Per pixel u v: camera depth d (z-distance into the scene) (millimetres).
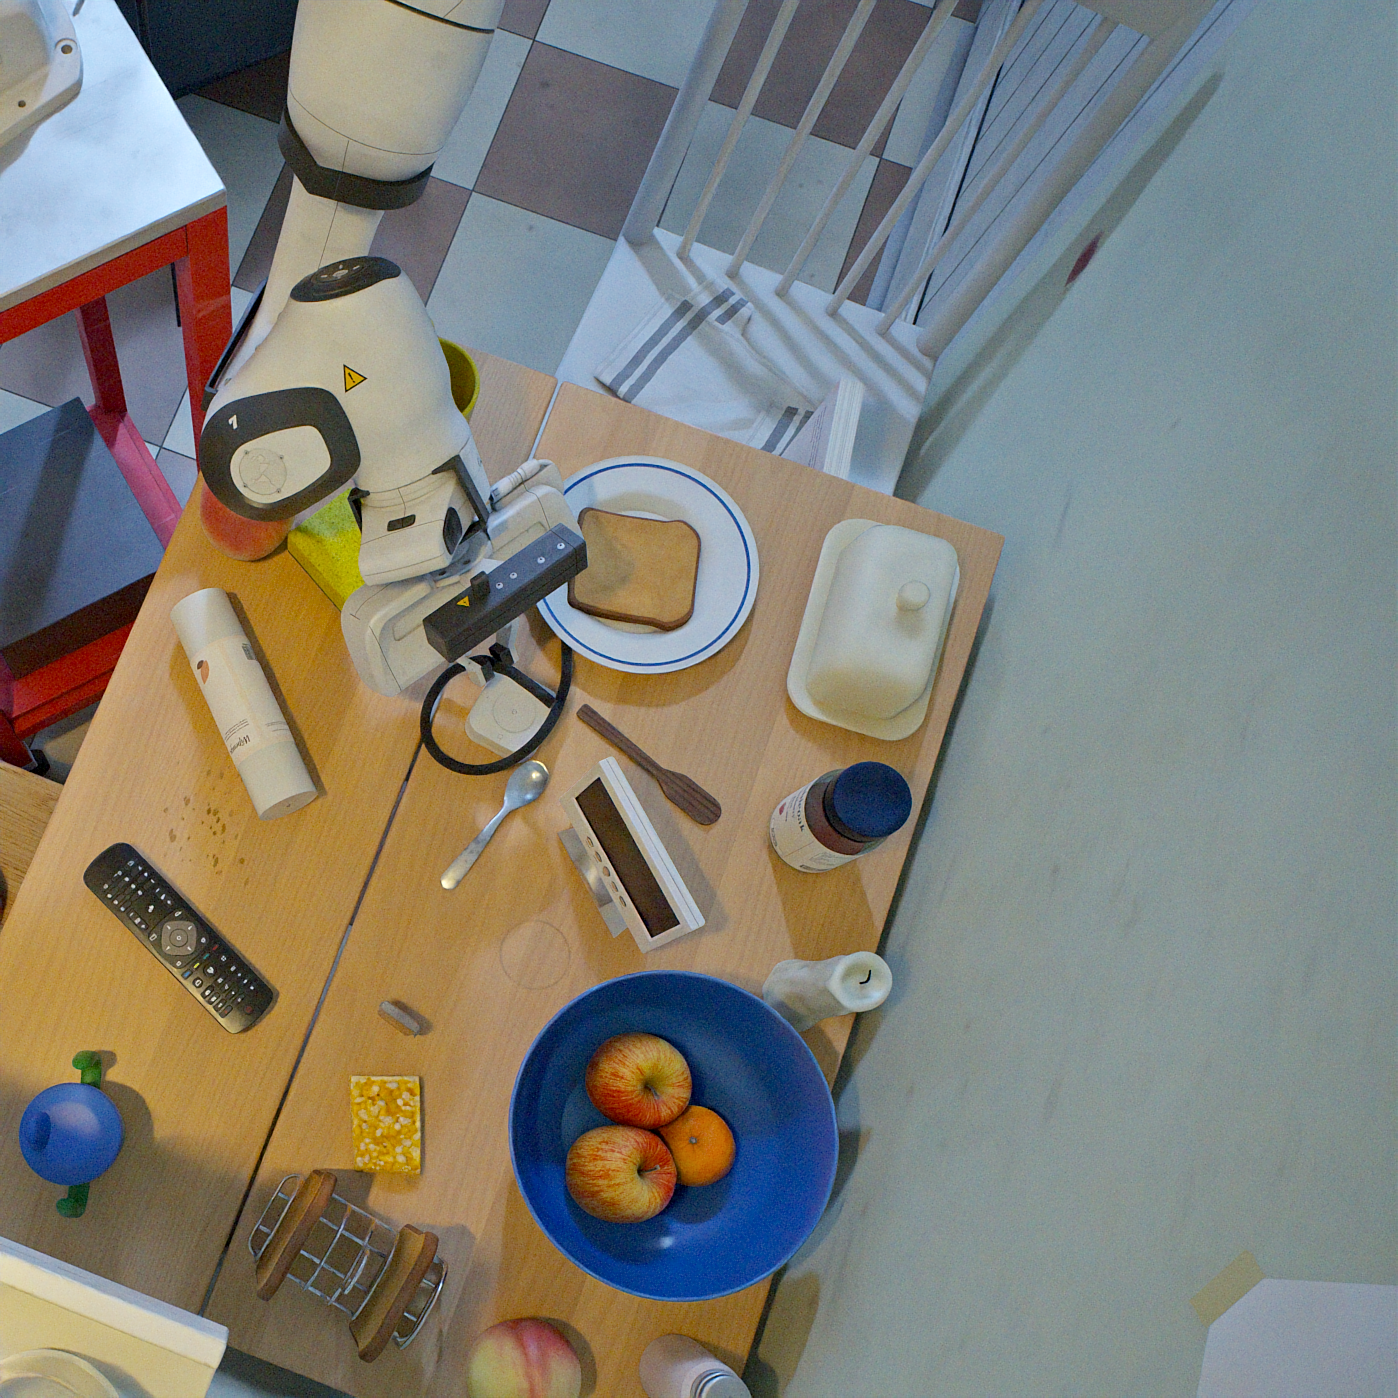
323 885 962
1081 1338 612
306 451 773
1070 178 1135
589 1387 903
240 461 784
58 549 1453
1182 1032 625
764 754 982
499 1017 947
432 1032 944
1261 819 628
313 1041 942
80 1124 841
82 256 837
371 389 751
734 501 1017
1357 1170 496
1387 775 558
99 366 1496
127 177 847
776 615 1001
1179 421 860
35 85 848
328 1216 921
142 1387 461
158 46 1793
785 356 1353
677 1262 874
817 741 984
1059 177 1138
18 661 1485
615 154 1907
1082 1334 612
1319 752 606
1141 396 930
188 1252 916
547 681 991
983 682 1009
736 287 1366
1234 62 991
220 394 791
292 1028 944
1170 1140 604
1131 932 696
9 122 843
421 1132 932
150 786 974
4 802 1264
